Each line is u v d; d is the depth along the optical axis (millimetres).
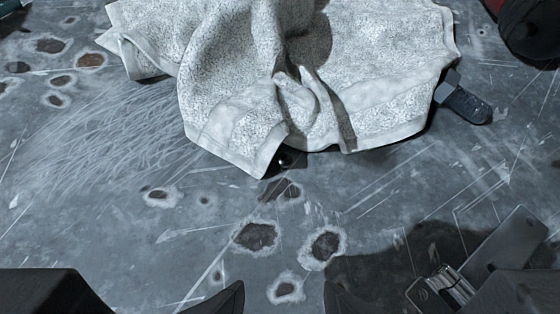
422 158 246
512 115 271
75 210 207
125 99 246
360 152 243
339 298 102
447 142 254
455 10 322
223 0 201
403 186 234
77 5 282
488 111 247
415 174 239
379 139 243
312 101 233
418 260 212
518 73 292
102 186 215
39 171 216
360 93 249
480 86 282
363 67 261
